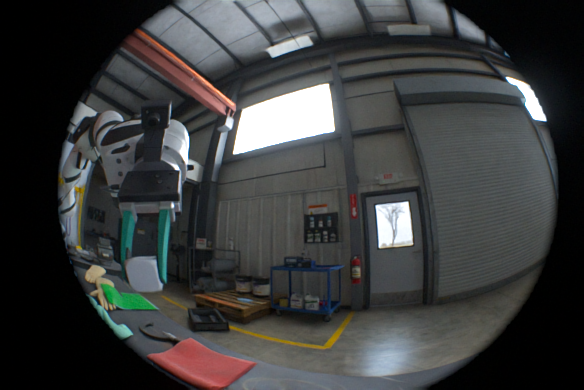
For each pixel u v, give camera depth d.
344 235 3.296
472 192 2.581
